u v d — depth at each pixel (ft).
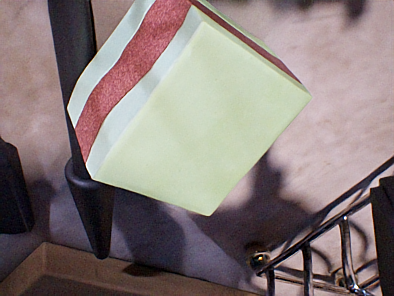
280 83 0.548
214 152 0.577
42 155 0.755
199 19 0.477
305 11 0.628
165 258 1.012
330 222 0.886
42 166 0.772
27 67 0.637
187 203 0.614
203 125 0.548
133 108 0.516
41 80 0.654
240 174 0.613
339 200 0.939
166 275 1.033
